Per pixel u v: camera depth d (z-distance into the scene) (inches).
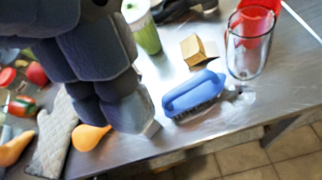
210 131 14.70
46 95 24.61
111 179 43.66
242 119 14.21
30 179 19.15
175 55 19.54
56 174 17.27
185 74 18.01
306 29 15.56
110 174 44.33
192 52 16.72
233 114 14.63
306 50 14.77
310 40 15.01
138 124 2.19
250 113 14.19
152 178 47.88
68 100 20.93
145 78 19.62
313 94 13.17
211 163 44.41
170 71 18.83
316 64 14.01
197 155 39.10
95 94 2.58
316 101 12.90
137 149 16.29
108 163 16.69
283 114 13.32
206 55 17.06
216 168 43.52
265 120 13.59
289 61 14.88
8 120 25.28
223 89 15.89
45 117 21.19
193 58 17.01
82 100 2.53
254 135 36.82
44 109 22.25
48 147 18.82
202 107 15.85
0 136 24.16
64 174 17.88
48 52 2.09
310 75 13.82
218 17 19.75
